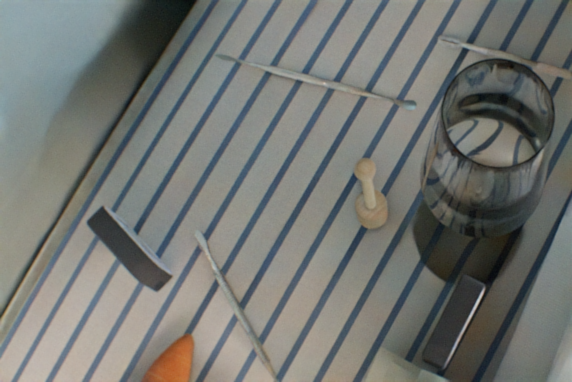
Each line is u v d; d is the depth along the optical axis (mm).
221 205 631
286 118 647
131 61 752
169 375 576
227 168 637
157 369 577
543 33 666
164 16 769
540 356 597
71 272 621
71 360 604
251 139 643
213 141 642
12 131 630
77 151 738
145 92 737
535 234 632
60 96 671
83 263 621
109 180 641
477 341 614
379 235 629
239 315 608
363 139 644
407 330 614
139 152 643
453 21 667
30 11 581
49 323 610
